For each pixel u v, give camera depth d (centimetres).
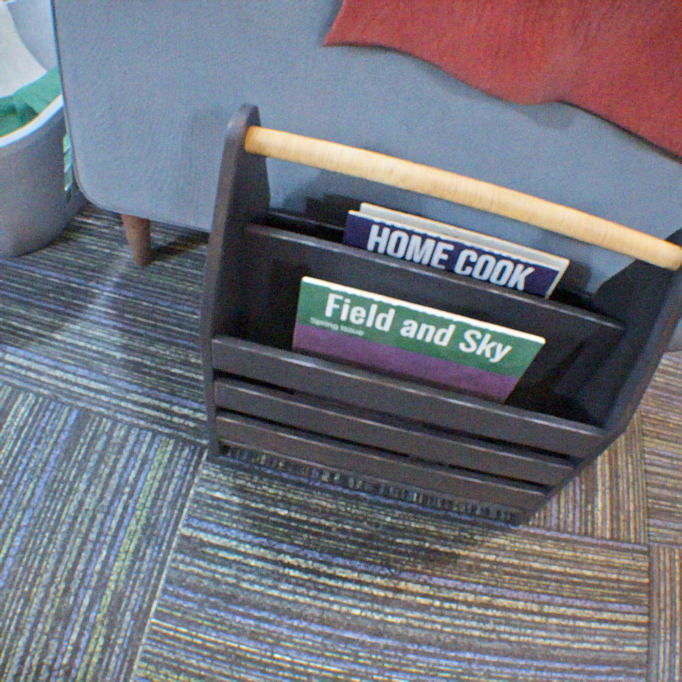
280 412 58.9
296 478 70.9
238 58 51.9
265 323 63.0
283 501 68.8
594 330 53.7
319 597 62.3
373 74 51.0
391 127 55.3
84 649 53.9
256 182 53.0
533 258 55.0
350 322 50.6
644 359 47.8
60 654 52.9
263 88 54.1
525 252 54.7
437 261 56.0
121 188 68.0
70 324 78.9
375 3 43.7
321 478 71.4
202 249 91.2
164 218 71.8
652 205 55.2
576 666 60.1
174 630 57.3
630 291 53.7
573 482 75.8
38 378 72.9
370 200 62.9
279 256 54.7
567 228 44.7
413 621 62.0
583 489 75.3
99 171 66.5
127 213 73.3
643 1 37.6
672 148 45.1
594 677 59.3
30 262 84.5
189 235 92.6
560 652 61.1
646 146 49.9
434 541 68.4
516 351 49.2
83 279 84.1
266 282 57.8
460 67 45.2
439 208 62.1
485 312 55.0
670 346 71.0
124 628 56.3
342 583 63.7
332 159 44.5
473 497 65.9
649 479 77.6
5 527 60.1
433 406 52.7
